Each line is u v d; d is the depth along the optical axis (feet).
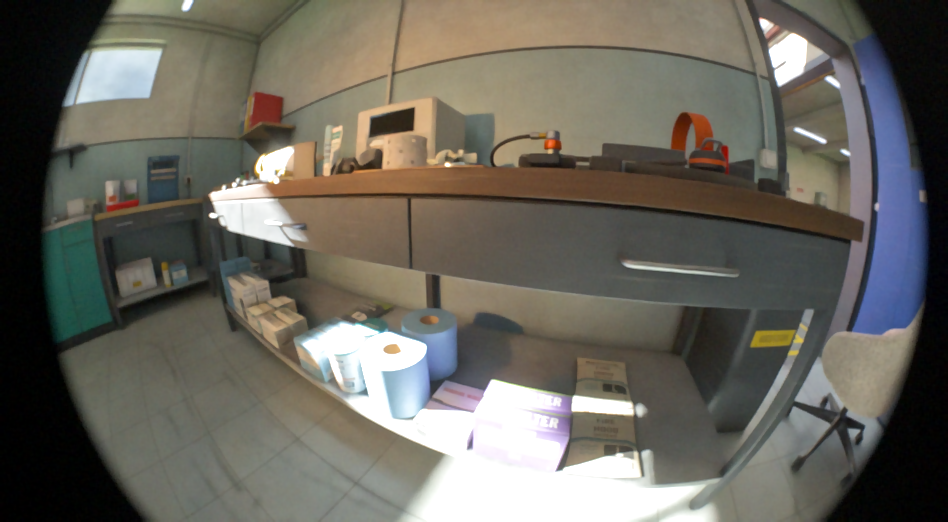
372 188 1.362
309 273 5.599
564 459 1.615
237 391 2.269
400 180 1.287
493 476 1.947
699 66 2.269
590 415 2.013
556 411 1.646
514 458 1.595
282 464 1.536
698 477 1.053
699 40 2.150
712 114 2.368
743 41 1.815
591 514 1.378
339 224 1.523
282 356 2.582
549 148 1.708
